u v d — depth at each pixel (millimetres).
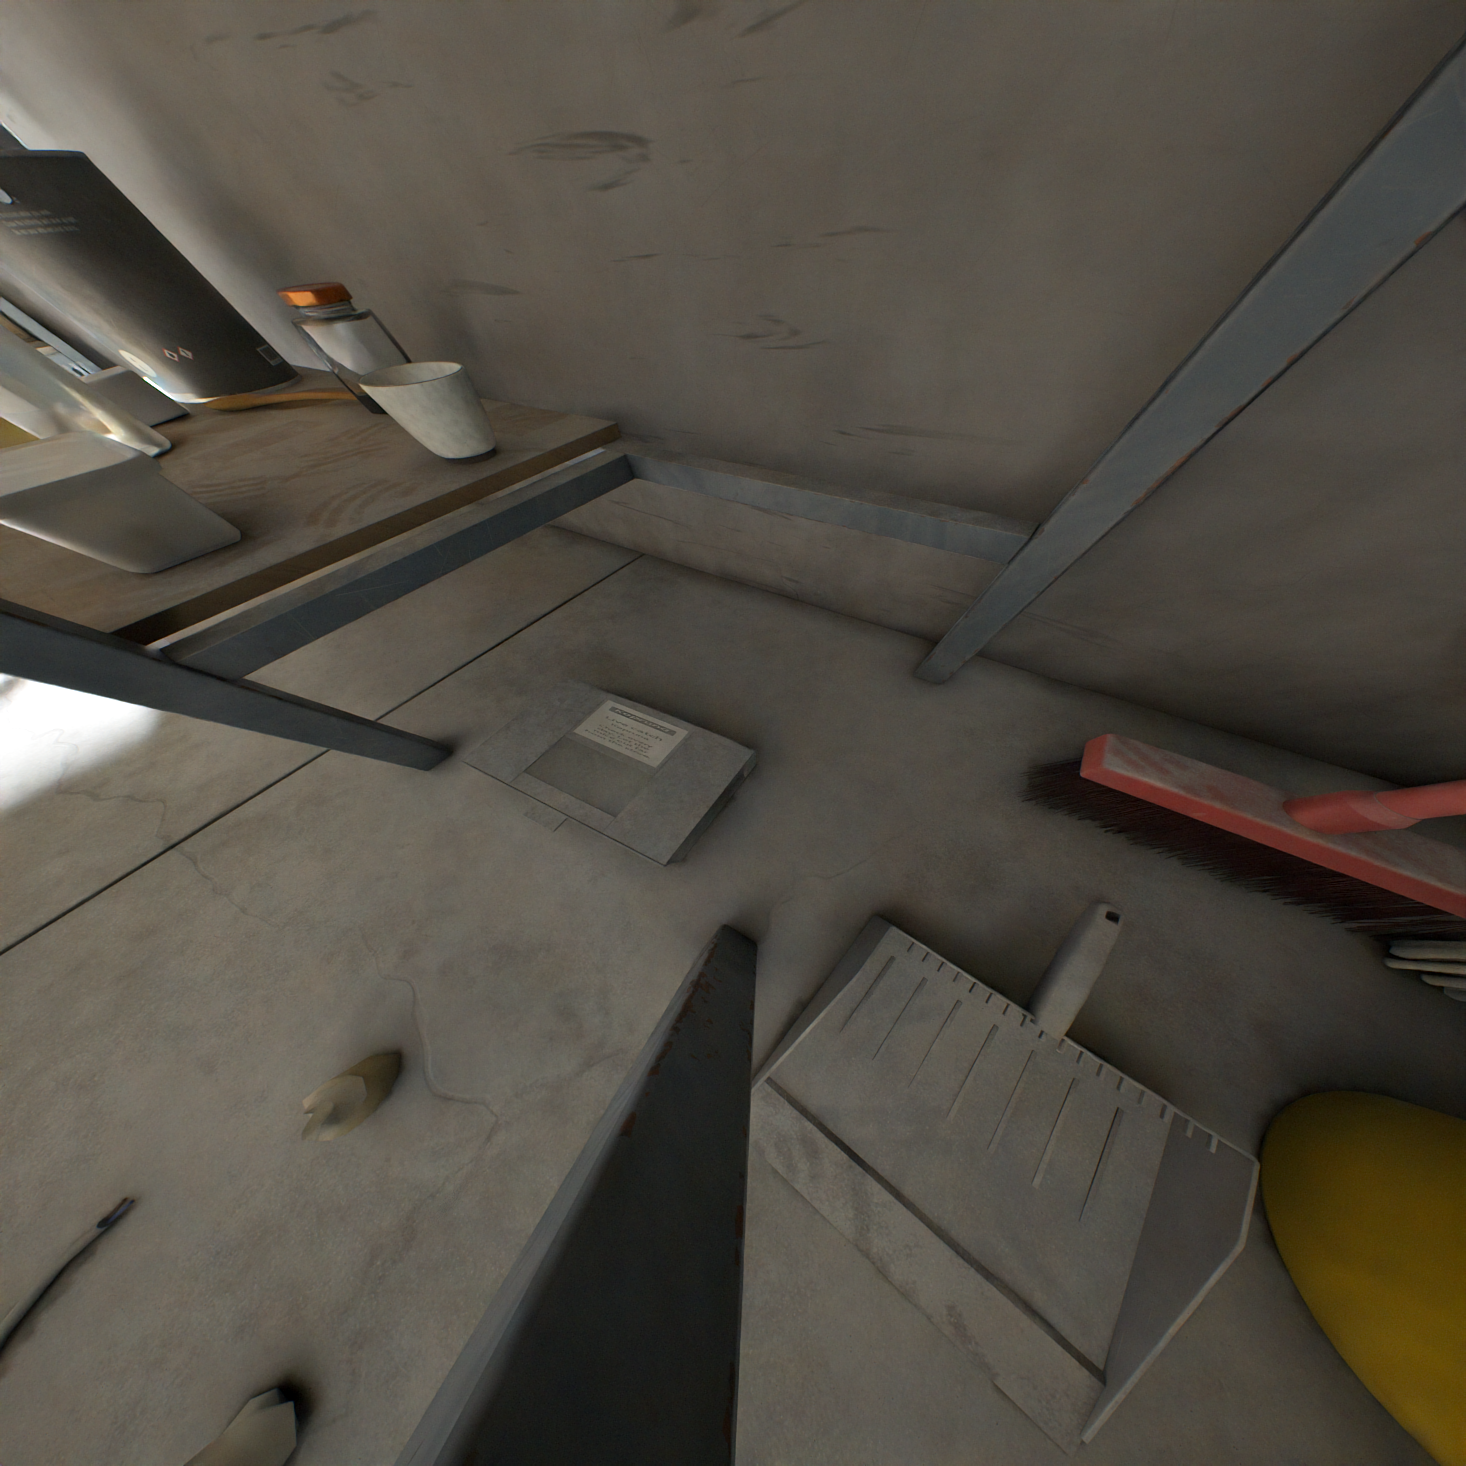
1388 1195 192
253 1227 239
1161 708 419
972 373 254
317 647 549
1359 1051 263
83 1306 225
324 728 311
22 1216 246
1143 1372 188
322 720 307
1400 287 165
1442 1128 210
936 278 225
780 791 392
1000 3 153
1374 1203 193
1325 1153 218
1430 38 128
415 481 322
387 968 317
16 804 422
